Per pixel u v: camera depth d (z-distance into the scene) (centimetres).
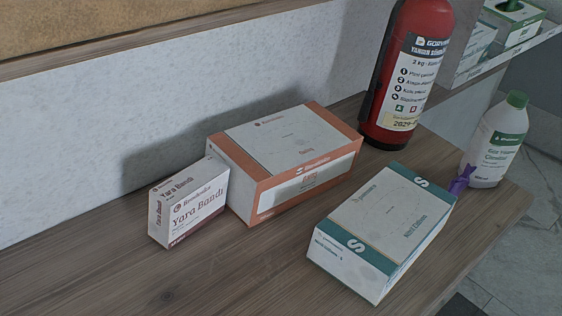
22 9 52.0
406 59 89.3
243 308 67.9
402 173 85.5
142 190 80.9
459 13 106.4
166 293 67.5
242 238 77.2
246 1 74.5
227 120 88.1
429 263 80.2
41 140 63.4
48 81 59.7
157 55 69.4
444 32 86.6
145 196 80.1
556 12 162.8
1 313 60.9
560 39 264.6
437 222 78.3
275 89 93.2
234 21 73.9
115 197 78.6
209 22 70.5
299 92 99.4
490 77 182.8
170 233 71.1
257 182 73.5
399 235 74.2
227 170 75.5
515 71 284.1
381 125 97.9
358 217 75.5
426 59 89.0
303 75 97.2
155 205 69.7
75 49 58.0
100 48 60.3
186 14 67.9
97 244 71.4
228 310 67.3
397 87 92.7
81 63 61.6
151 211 71.0
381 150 100.9
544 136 291.6
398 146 101.0
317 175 83.8
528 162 286.6
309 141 83.2
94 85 64.7
